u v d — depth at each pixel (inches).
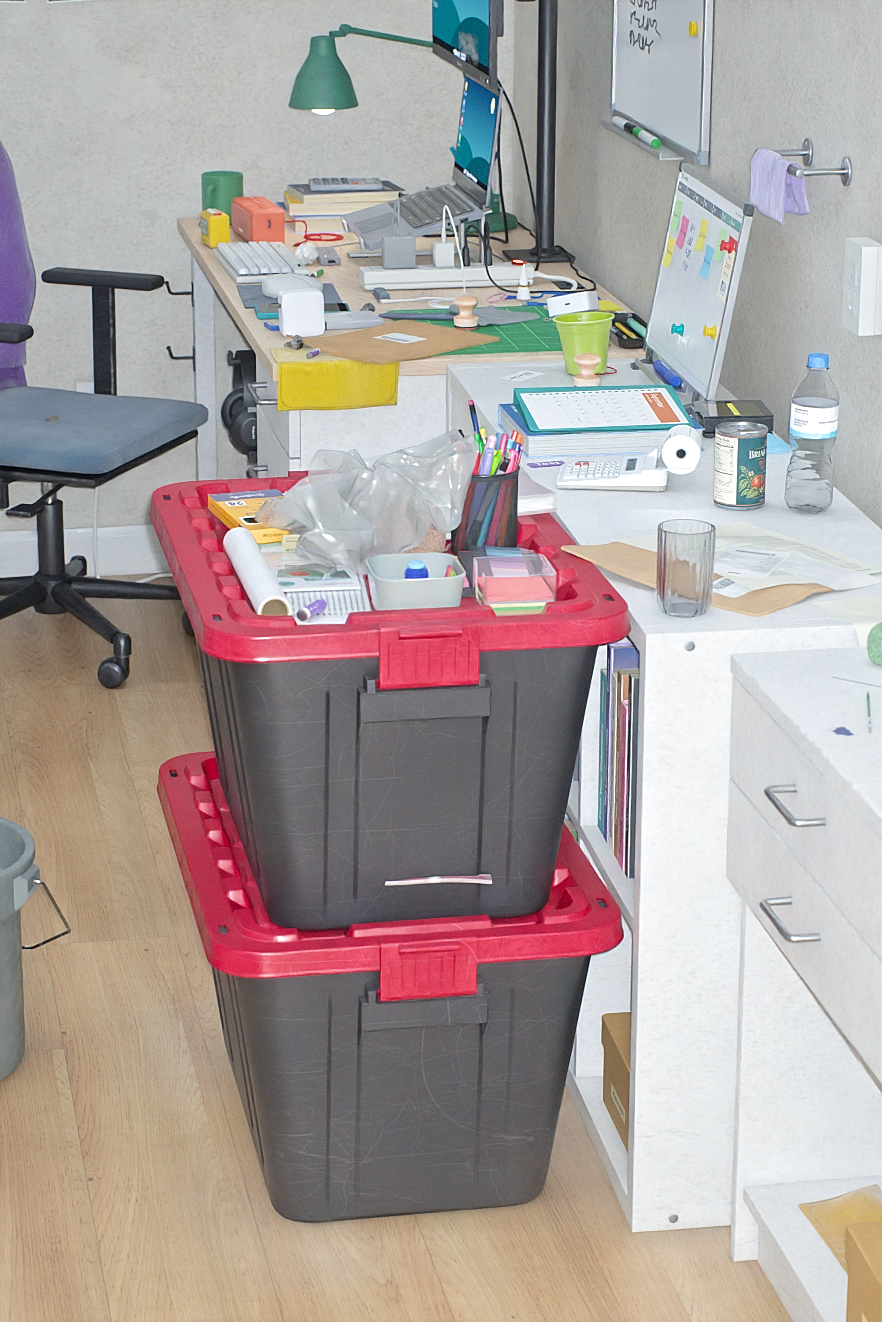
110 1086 161.24
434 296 212.69
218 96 243.14
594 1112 155.62
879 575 146.55
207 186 237.73
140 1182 151.02
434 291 214.41
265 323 202.33
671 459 161.14
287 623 135.82
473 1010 142.19
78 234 244.32
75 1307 139.50
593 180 222.22
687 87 194.39
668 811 140.12
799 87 173.20
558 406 171.75
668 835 140.47
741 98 184.50
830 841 122.80
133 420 227.02
